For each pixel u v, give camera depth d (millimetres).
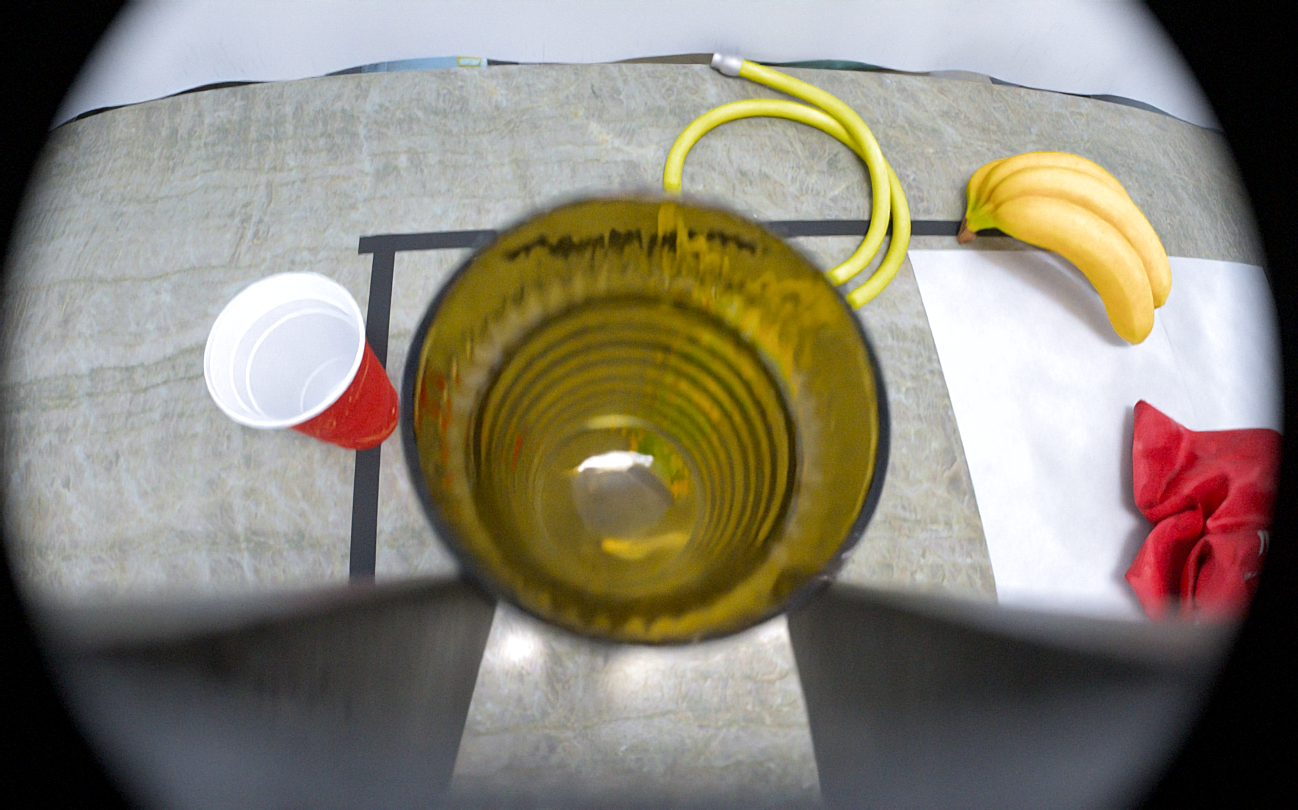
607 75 472
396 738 65
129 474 332
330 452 350
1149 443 384
